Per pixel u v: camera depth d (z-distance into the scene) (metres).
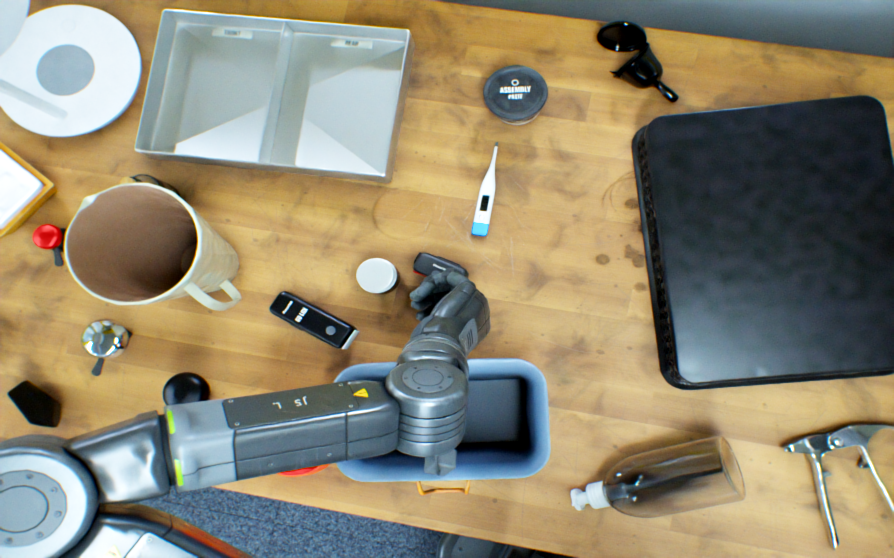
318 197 1.052
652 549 0.973
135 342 1.055
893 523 0.952
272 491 1.020
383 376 0.898
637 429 0.988
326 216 1.049
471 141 1.042
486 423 1.001
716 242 0.937
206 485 0.667
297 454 0.682
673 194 0.947
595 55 1.039
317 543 1.803
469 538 1.530
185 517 1.835
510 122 1.026
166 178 1.073
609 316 1.005
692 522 0.972
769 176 0.939
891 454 0.960
